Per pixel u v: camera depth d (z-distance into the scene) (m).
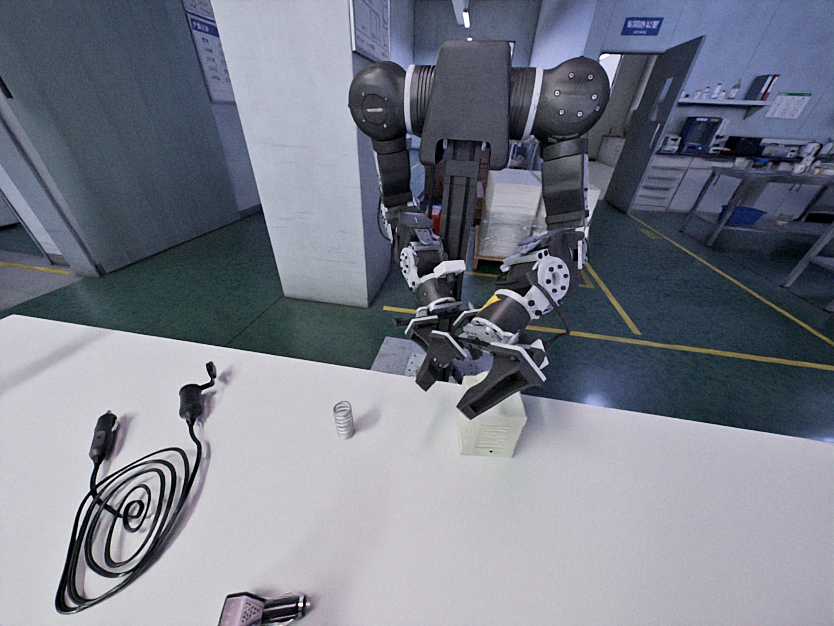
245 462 0.388
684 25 4.117
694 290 2.542
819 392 1.585
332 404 0.471
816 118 4.382
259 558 0.305
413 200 0.663
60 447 0.395
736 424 1.390
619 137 9.708
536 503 0.360
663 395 1.524
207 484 0.363
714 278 2.766
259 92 1.474
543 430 0.446
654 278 2.714
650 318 2.138
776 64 4.160
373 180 1.837
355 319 1.983
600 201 5.417
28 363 0.518
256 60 1.403
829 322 2.189
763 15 3.942
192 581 0.288
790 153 4.382
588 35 4.341
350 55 1.327
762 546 0.332
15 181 1.943
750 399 1.524
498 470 0.392
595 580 0.301
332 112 1.464
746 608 0.288
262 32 1.340
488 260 2.913
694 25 4.101
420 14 10.165
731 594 0.296
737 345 1.908
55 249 2.387
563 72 0.420
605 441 0.435
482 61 0.418
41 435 0.408
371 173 1.785
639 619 0.278
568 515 0.350
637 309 2.237
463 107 0.452
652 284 2.608
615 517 0.350
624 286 2.553
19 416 0.431
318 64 1.367
